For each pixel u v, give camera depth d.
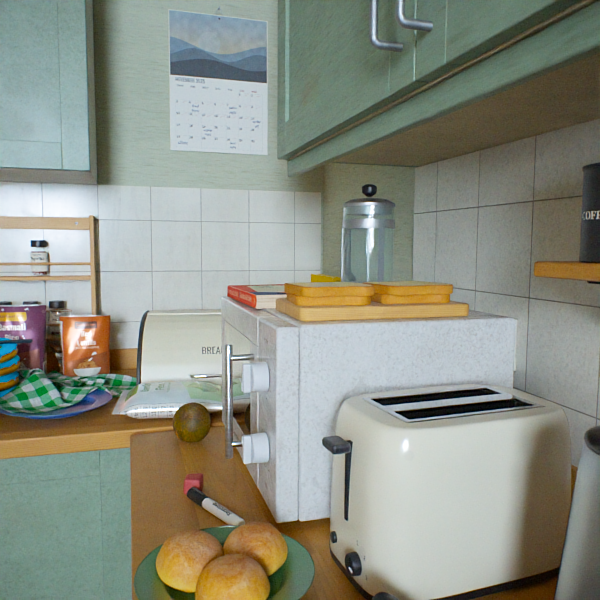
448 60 0.552
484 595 0.614
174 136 1.741
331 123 0.868
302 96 1.034
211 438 1.129
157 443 1.099
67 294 1.694
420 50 0.603
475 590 0.608
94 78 1.665
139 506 0.835
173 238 1.768
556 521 0.646
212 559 0.627
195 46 1.735
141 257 1.746
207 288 1.812
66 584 1.215
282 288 1.055
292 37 1.087
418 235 1.271
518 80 0.493
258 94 1.803
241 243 1.830
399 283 0.879
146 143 1.727
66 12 1.344
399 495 0.578
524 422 0.623
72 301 1.700
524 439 0.620
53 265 1.676
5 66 1.325
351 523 0.632
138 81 1.705
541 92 0.653
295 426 0.748
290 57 1.103
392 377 0.781
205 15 1.736
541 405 0.666
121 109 1.698
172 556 0.619
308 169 1.078
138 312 1.758
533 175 0.907
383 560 0.587
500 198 0.989
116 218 1.715
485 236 1.033
